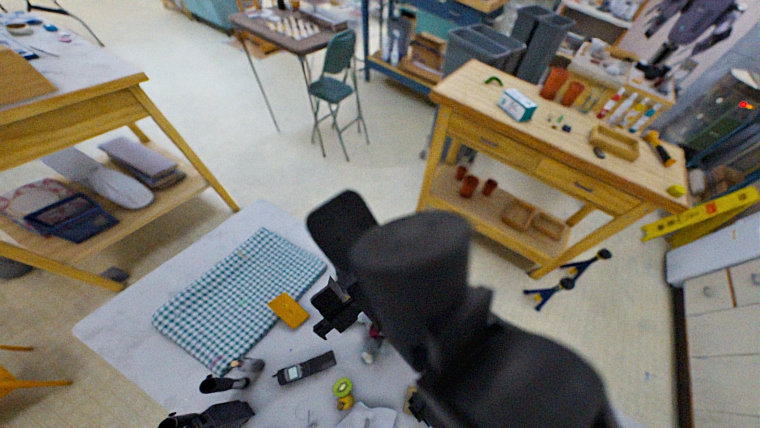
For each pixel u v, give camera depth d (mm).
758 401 1105
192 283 578
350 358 582
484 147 1165
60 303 1201
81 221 1044
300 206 1727
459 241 68
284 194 1758
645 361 1538
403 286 71
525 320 1551
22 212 1052
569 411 72
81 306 1208
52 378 1055
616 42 2677
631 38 2624
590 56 1748
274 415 505
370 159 2094
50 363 1080
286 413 510
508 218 1565
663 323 1707
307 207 1732
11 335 1108
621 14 2471
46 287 1226
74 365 1089
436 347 83
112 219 1164
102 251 1358
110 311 553
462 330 90
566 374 78
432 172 1455
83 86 811
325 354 544
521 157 1110
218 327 562
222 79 2342
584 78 1689
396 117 2479
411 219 98
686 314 1634
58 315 1174
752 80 2159
